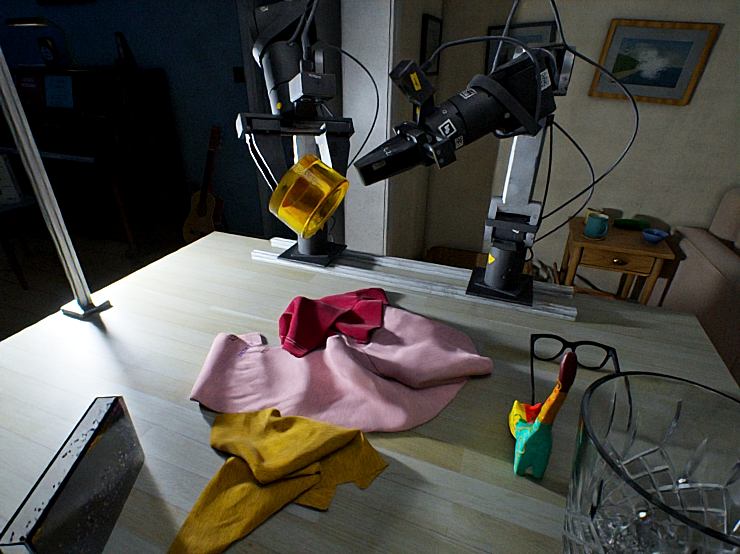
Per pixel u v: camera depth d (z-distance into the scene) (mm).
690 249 1739
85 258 2979
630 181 2021
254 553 408
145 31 2681
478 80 459
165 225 2985
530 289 833
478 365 619
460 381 620
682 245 1823
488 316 791
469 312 803
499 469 493
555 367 659
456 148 477
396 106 1549
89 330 742
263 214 2950
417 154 471
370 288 857
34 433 537
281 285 896
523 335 736
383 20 1389
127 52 2677
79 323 762
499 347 705
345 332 701
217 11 2437
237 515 434
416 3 1615
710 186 1908
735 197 1771
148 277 925
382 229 1742
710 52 1709
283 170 487
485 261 2440
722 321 1379
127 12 2670
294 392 589
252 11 508
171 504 452
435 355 627
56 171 3103
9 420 556
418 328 704
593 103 1938
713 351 698
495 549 412
